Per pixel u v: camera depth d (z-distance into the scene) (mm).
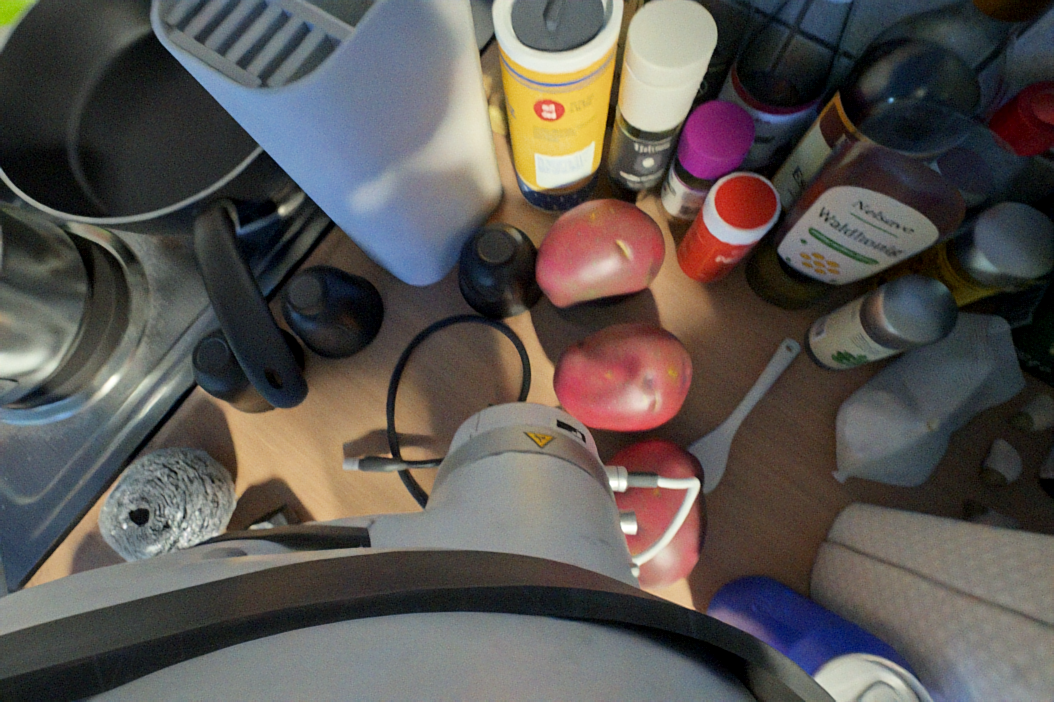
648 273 317
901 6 263
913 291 265
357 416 358
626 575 132
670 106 265
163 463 317
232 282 296
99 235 398
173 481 319
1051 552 187
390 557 55
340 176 224
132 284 385
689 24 244
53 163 377
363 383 364
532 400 352
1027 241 253
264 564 59
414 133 239
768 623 240
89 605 51
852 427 312
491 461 170
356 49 181
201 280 389
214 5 186
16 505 356
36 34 373
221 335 320
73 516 352
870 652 202
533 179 346
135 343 377
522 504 145
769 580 298
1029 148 245
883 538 269
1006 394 318
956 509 319
